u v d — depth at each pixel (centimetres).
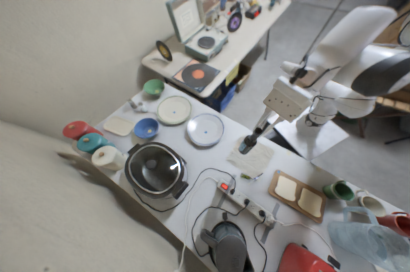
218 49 138.8
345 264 71.6
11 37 85.9
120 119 104.6
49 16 91.1
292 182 83.6
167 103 110.7
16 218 39.9
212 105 192.9
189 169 89.1
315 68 39.1
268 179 87.0
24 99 99.0
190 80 124.2
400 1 317.5
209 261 70.0
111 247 48.7
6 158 60.7
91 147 80.3
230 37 154.4
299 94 35.1
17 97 96.7
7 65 89.0
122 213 72.8
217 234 64.2
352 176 162.1
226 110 201.1
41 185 56.1
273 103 47.7
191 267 73.5
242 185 85.2
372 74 37.4
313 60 39.5
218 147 96.2
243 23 166.1
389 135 185.5
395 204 151.7
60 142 119.3
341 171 164.2
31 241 36.8
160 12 138.7
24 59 91.6
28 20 87.1
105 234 52.1
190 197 81.2
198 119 103.9
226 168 89.7
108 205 71.1
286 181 83.7
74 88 113.7
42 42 93.2
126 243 54.9
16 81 93.5
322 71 38.7
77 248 41.3
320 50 39.1
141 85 158.3
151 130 99.6
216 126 102.0
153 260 57.0
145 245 61.8
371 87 38.2
